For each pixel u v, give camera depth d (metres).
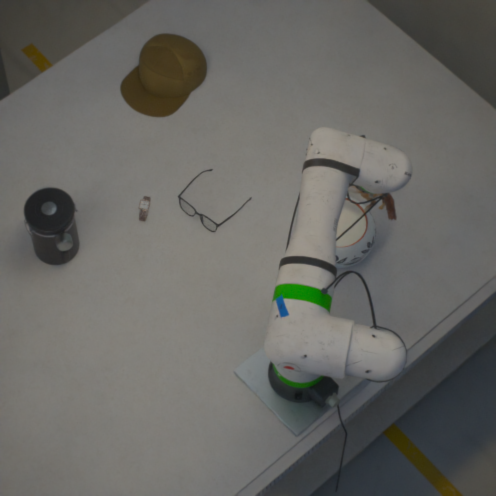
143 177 3.861
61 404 3.526
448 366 4.337
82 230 3.776
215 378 3.565
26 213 3.582
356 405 3.534
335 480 4.394
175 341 3.615
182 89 3.967
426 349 3.613
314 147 3.093
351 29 4.121
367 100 3.995
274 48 4.084
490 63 4.667
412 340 3.622
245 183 3.854
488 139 3.933
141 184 3.850
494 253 3.751
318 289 2.970
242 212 3.808
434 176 3.870
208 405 3.528
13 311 3.654
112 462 3.450
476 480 4.397
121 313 3.654
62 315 3.649
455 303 3.676
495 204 3.827
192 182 3.854
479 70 4.745
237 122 3.954
